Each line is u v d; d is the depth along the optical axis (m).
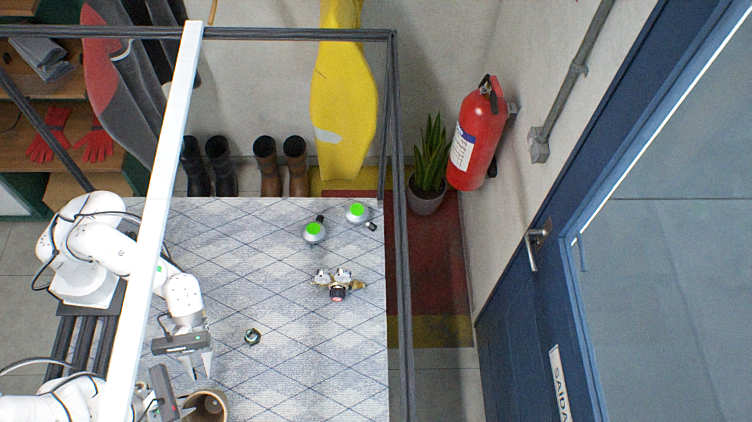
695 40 0.869
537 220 1.608
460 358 2.398
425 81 2.365
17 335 2.384
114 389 0.787
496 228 2.078
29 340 2.375
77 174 1.615
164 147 0.998
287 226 1.733
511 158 1.876
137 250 0.895
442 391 2.326
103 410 0.773
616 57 1.123
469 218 2.565
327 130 1.739
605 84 1.172
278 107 2.488
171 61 1.973
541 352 1.584
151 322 1.567
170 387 1.197
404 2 2.007
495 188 2.090
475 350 2.417
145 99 1.677
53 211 2.611
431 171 2.463
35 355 2.344
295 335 1.562
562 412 1.417
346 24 1.491
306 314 1.593
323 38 1.187
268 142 2.607
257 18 2.054
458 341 2.434
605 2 1.115
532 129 1.539
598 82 1.206
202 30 1.160
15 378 2.295
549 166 1.511
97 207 1.230
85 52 1.433
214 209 1.755
